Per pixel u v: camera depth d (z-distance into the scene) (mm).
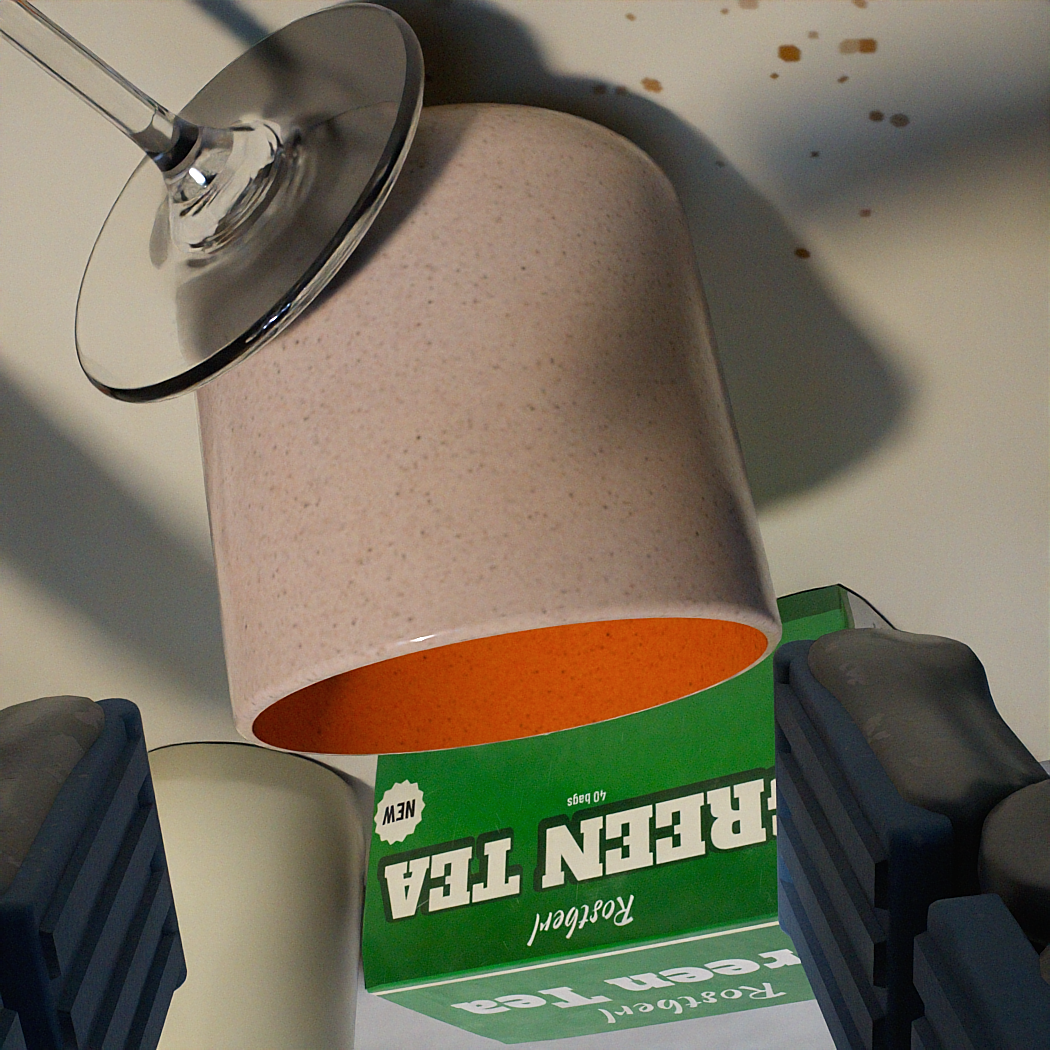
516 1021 418
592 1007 404
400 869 408
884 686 99
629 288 221
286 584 210
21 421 329
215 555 230
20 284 292
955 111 249
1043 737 441
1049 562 363
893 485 339
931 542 357
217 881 431
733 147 258
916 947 78
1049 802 84
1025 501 342
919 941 78
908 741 92
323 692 260
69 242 282
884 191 265
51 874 87
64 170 267
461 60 245
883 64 242
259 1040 412
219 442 226
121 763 103
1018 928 74
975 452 328
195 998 413
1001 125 251
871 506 346
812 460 332
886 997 87
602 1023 417
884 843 85
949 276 283
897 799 87
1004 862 79
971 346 299
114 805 99
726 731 369
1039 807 83
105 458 339
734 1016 481
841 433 324
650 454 212
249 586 217
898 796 88
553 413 208
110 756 102
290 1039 417
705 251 280
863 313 292
